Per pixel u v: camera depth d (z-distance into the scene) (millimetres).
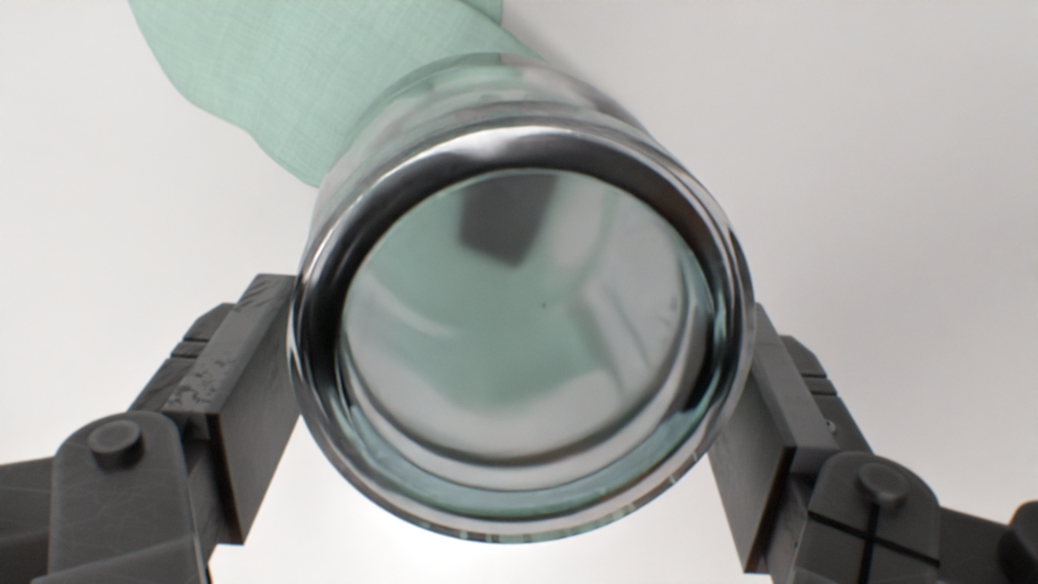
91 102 336
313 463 346
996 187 325
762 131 327
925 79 322
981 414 334
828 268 331
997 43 320
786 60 324
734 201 330
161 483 71
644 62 326
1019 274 328
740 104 326
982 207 326
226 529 92
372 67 306
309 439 345
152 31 303
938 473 337
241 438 90
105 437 74
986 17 319
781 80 325
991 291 329
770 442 87
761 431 91
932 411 334
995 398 333
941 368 333
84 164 338
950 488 337
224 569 352
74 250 342
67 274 343
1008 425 334
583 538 345
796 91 325
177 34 301
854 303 332
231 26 302
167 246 340
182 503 69
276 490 348
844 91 324
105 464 73
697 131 328
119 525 66
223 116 329
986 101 322
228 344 94
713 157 328
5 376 348
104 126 336
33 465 79
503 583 348
